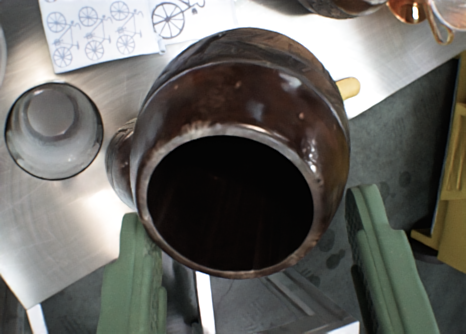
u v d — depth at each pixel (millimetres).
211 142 240
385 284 147
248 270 172
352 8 440
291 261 166
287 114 147
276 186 213
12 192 443
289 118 146
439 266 1899
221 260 177
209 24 476
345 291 1711
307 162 145
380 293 146
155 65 472
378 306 143
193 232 184
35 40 421
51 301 1285
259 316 1580
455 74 1704
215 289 1488
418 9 582
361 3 429
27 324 1270
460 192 1460
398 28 581
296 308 727
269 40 176
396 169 1680
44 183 454
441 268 1908
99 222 484
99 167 472
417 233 1711
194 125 143
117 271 160
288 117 146
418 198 1758
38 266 468
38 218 458
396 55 588
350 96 563
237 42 171
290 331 631
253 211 203
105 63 452
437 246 1614
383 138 1625
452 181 1494
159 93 164
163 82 169
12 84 422
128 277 158
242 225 195
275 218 192
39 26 420
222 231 191
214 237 187
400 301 141
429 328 134
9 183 440
